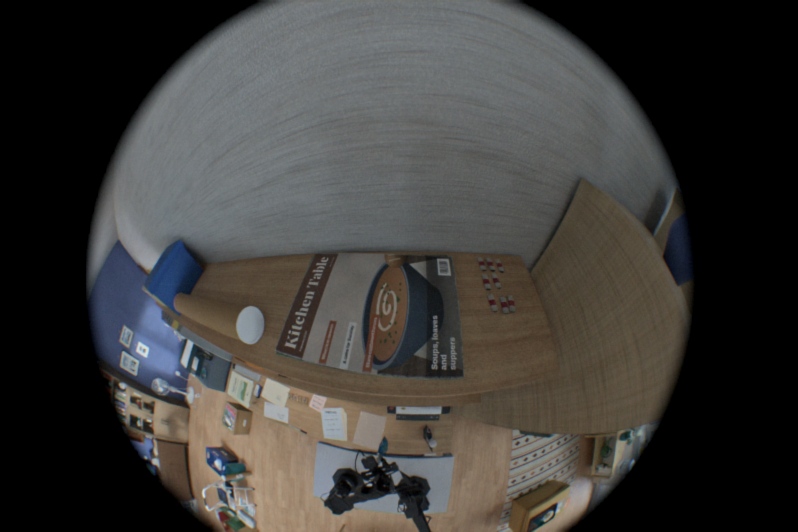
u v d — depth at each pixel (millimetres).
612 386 64
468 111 135
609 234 103
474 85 103
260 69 63
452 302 252
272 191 240
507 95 99
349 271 305
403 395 190
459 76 97
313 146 186
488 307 254
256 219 288
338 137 179
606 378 82
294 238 333
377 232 315
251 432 1134
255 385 863
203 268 406
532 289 264
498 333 225
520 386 313
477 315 248
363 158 206
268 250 365
